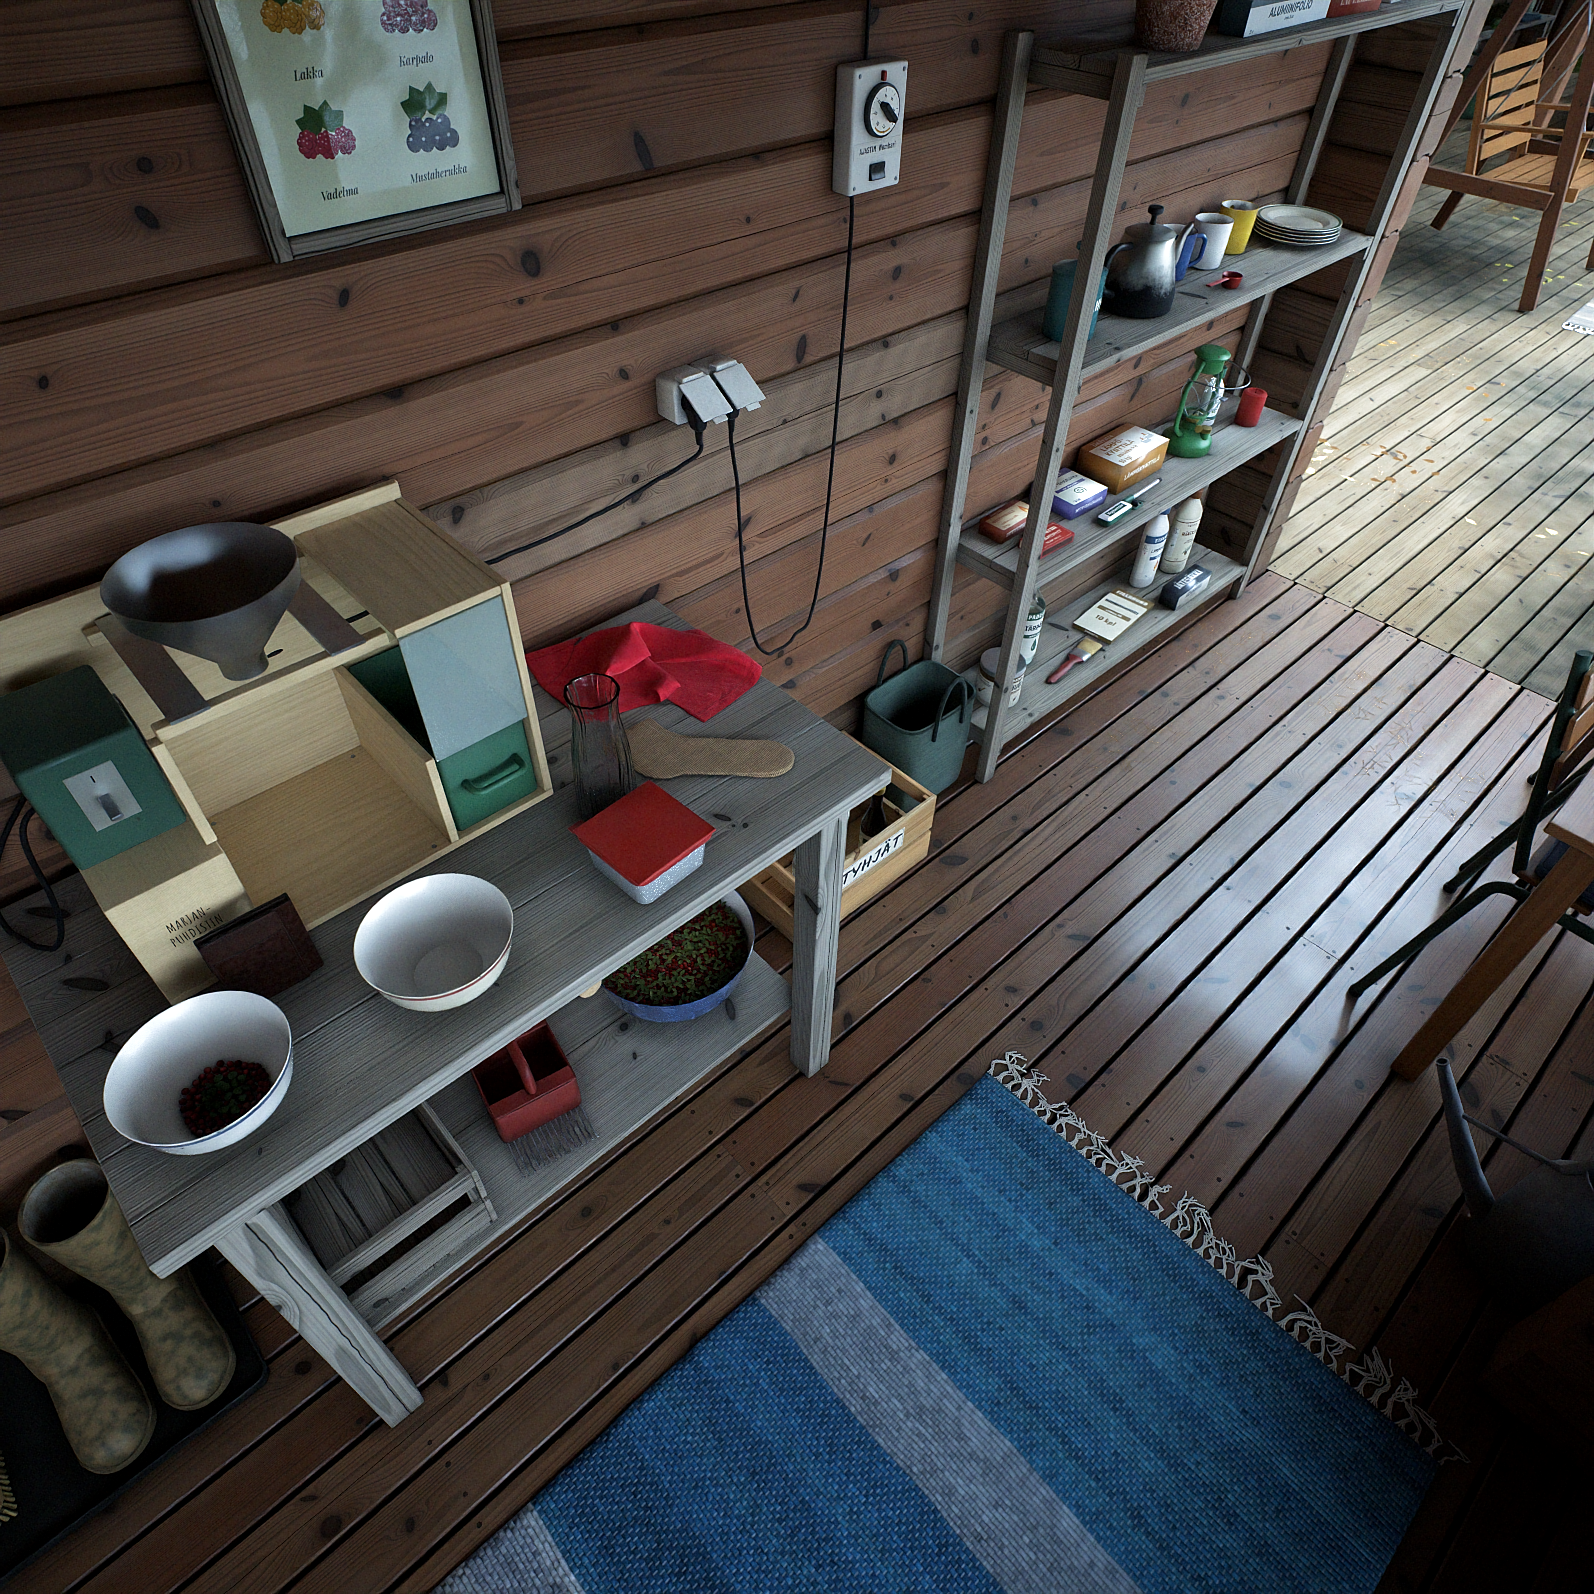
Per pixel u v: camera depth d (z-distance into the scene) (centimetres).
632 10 121.2
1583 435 399.0
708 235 144.8
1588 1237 154.6
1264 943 223.1
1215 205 232.2
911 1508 149.2
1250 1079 200.0
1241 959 220.0
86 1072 108.8
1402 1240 178.6
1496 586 323.4
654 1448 153.8
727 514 177.2
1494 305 495.3
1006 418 220.1
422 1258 149.2
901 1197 181.4
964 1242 176.1
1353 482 369.1
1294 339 278.0
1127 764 262.3
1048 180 188.4
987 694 256.2
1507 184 467.7
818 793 140.2
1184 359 262.2
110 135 94.9
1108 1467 153.2
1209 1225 179.3
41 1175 152.0
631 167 131.5
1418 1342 167.0
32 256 95.7
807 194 152.8
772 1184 183.4
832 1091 196.4
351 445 125.8
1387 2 201.4
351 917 123.8
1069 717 274.8
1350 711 279.0
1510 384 431.2
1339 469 375.6
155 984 116.6
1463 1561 146.6
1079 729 271.5
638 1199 180.9
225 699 102.0
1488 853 222.9
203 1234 97.5
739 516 171.1
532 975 118.5
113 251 99.6
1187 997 212.9
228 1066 108.4
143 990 116.0
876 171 153.8
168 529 116.5
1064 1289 171.0
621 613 172.4
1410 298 499.8
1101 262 171.9
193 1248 97.6
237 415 115.1
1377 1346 166.4
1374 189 248.3
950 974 215.9
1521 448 390.4
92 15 89.8
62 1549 144.5
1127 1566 144.8
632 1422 156.1
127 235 99.7
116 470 110.8
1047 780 257.6
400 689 142.1
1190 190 222.0
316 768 140.0
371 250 116.2
